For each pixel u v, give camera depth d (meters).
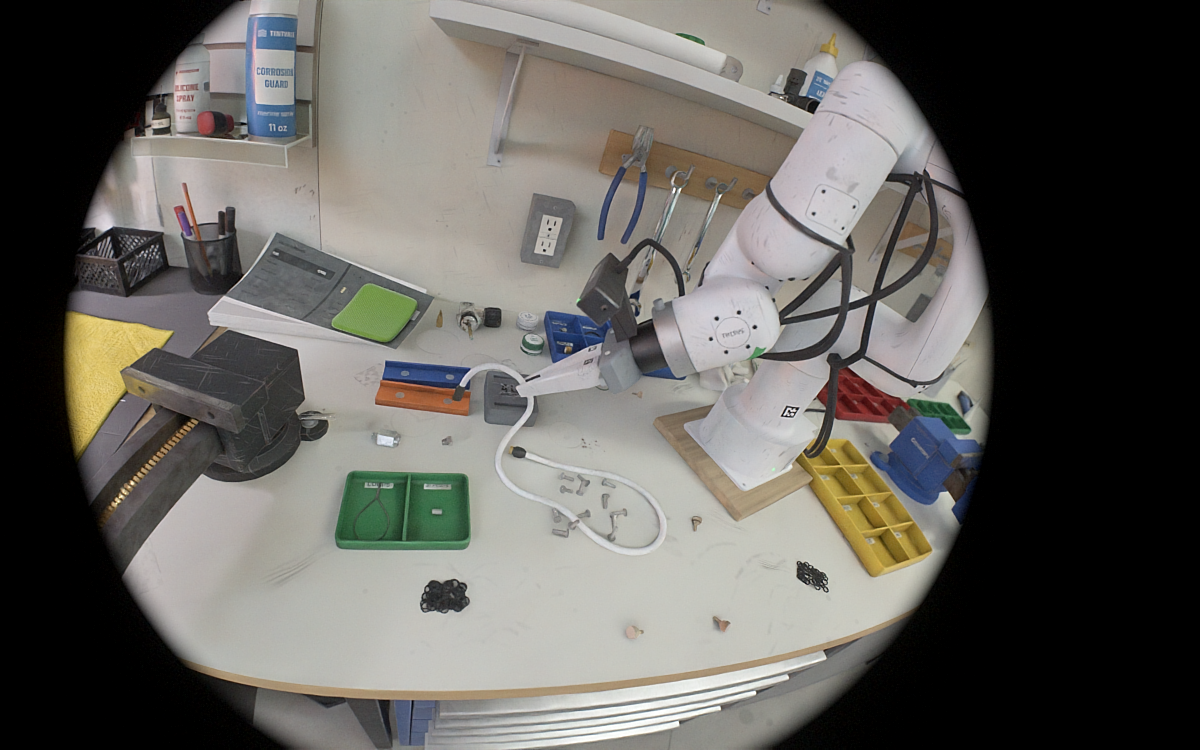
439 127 0.607
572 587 0.390
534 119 0.614
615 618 0.372
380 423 0.507
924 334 0.325
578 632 0.355
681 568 0.430
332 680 0.280
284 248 0.665
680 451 0.575
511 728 0.470
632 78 0.523
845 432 0.725
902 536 0.522
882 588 0.445
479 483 0.467
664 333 0.371
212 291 0.630
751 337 0.343
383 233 0.701
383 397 0.528
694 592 0.409
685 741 0.954
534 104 0.600
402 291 0.693
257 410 0.347
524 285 0.790
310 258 0.672
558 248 0.708
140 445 0.301
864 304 0.331
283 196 0.641
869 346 0.386
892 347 0.365
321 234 0.689
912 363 0.343
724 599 0.407
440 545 0.383
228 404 0.317
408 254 0.729
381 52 0.534
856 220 0.295
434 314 0.743
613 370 0.386
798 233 0.298
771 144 0.662
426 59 0.547
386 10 0.501
